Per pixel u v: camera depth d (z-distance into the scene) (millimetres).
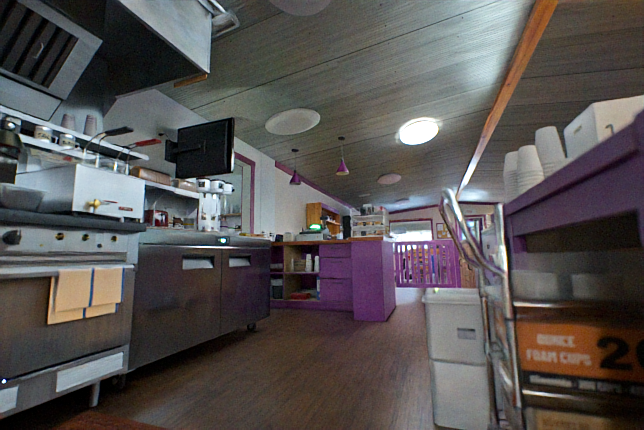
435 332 1283
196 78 2145
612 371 656
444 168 6919
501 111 4132
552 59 3100
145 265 1691
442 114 4212
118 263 1461
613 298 720
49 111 1862
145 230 1574
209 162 2906
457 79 3395
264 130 4071
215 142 2911
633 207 460
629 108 1060
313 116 3673
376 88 3382
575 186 635
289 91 3250
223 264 2323
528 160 1189
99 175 1388
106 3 1991
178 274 1906
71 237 1293
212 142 2924
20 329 1101
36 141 1488
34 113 1818
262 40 2494
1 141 1214
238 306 2467
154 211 2197
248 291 2614
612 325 681
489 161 6522
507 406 955
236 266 2473
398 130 4568
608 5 2410
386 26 2499
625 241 1033
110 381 1658
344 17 2357
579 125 1201
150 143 1497
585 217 603
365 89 3368
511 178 1329
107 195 1417
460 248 1133
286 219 5479
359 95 3481
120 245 1494
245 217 4388
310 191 6694
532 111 4202
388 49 2776
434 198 10531
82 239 1351
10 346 1073
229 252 2402
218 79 2912
